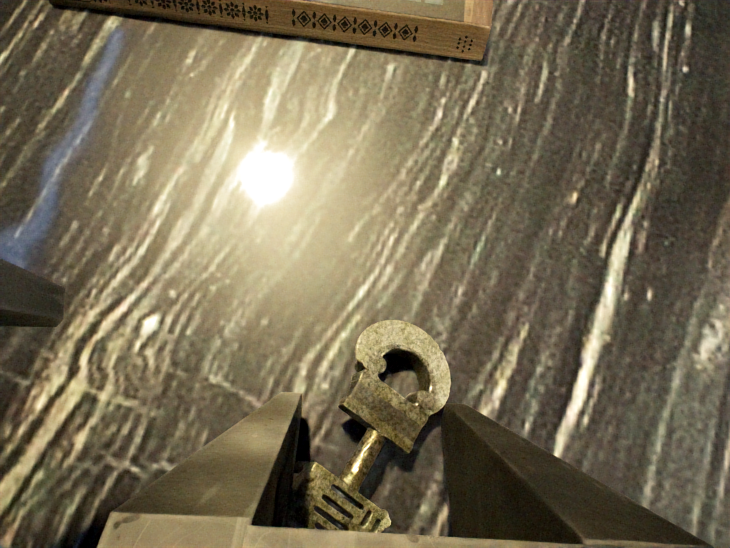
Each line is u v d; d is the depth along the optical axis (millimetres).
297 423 155
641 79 225
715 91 225
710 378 189
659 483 178
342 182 202
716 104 223
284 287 189
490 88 219
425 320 189
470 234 200
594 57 227
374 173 204
